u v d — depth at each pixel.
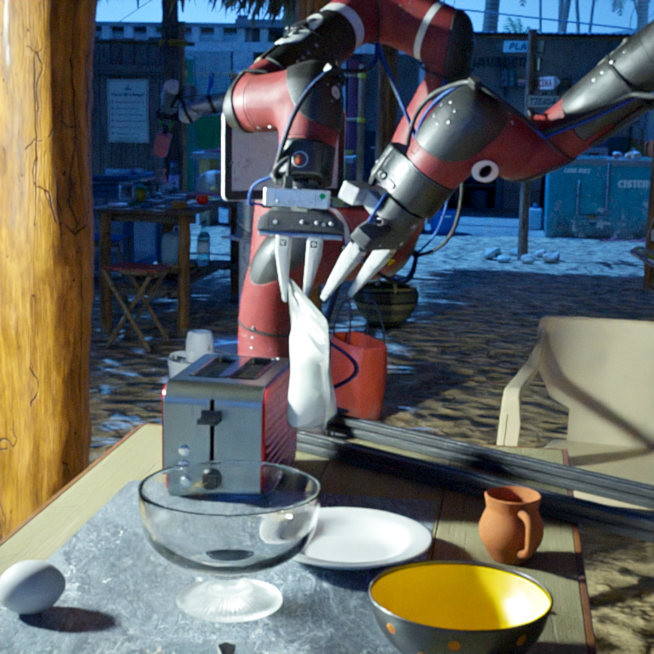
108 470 2.037
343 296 8.846
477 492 1.930
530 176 1.681
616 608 3.412
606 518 1.787
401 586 1.416
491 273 10.262
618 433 3.532
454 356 6.792
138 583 1.560
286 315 2.201
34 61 2.516
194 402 1.815
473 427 5.307
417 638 1.266
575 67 16.858
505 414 3.164
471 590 1.432
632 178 12.947
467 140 1.575
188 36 17.599
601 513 1.791
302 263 2.146
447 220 13.124
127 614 1.466
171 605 1.494
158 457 2.117
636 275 10.320
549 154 1.654
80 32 2.578
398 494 1.943
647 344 3.525
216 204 7.553
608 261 11.237
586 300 8.901
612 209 13.033
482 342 7.220
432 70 2.071
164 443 1.834
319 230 1.749
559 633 1.439
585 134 1.623
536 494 1.666
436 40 2.051
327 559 1.635
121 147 11.143
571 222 13.122
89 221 2.648
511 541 1.625
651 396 3.511
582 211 13.084
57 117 2.556
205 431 1.820
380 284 7.881
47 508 1.841
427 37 2.054
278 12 8.089
